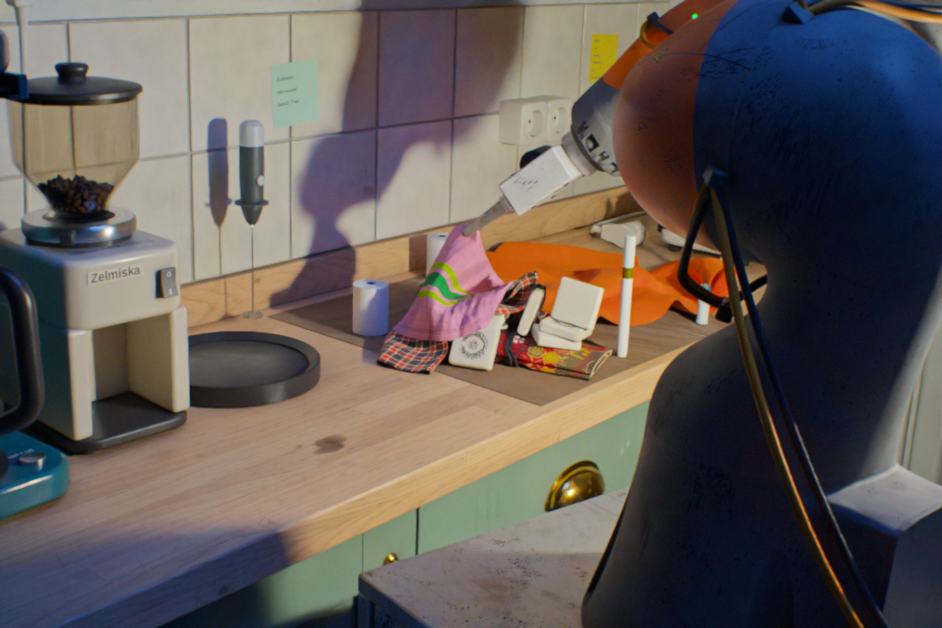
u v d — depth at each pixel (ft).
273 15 4.850
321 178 5.230
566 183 4.327
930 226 2.389
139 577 2.986
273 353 4.423
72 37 4.199
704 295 2.763
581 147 4.311
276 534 3.248
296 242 5.198
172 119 4.586
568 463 4.412
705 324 5.105
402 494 3.614
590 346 4.639
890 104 2.343
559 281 5.623
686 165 2.559
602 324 5.068
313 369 4.228
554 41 6.256
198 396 4.035
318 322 4.950
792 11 2.479
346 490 3.496
